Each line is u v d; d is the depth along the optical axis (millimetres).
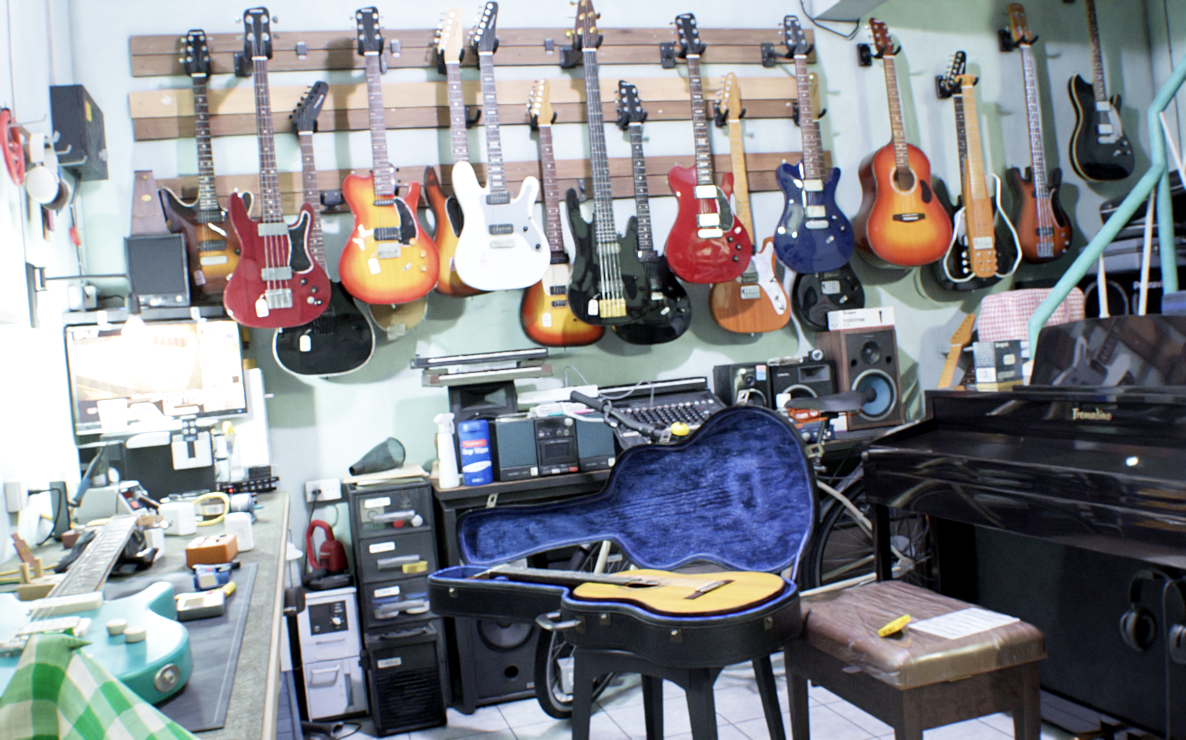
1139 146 4636
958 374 4366
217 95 3527
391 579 3337
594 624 2301
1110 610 2499
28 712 667
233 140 3562
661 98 3972
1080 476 2140
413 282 3422
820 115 4018
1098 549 2103
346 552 3678
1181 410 2139
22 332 2507
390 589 3334
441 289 3550
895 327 4281
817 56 4177
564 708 3118
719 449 2564
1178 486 1886
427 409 3755
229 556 1903
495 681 3385
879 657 2031
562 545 2753
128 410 3037
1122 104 4609
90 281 3437
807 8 4165
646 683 2612
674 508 2621
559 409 3434
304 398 3635
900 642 2047
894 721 2018
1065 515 2192
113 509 2569
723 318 3902
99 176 3327
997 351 2824
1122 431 2313
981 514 2478
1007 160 4432
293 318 3230
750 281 3922
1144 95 4645
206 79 3513
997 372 2822
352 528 3441
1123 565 2445
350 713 3348
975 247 4109
